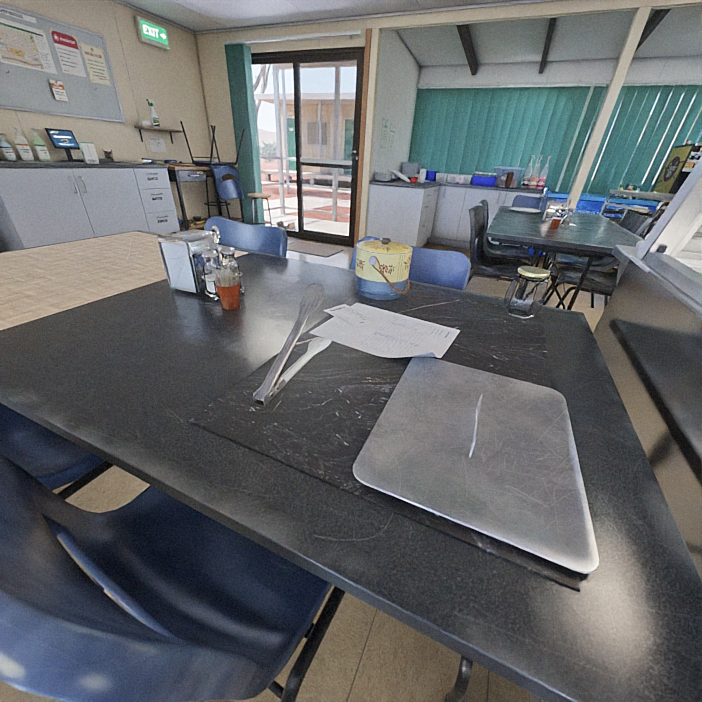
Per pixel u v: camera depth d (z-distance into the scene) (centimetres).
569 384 59.6
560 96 417.0
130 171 338.2
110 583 47.1
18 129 290.4
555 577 30.9
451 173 505.0
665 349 54.5
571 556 31.9
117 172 327.5
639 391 58.7
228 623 49.2
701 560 36.7
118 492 116.8
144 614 44.5
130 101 364.3
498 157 472.4
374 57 345.4
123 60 348.5
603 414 52.7
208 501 36.0
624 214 308.8
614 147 416.8
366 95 363.2
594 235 203.4
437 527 34.6
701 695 24.6
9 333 64.6
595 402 55.3
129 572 52.1
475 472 40.6
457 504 36.6
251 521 34.3
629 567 32.3
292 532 33.6
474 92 449.0
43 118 303.3
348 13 329.8
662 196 269.4
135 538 59.1
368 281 87.8
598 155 428.5
